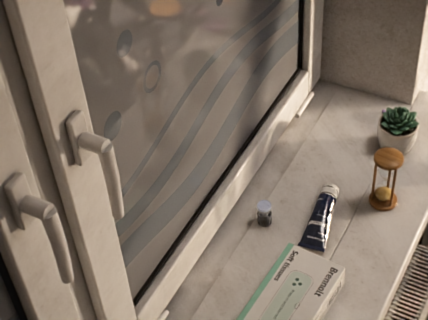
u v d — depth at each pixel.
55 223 0.861
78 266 1.088
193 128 1.296
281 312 1.337
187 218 1.393
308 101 1.717
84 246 1.044
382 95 1.779
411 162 1.632
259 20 1.409
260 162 1.579
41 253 0.951
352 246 1.489
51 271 0.985
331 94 1.799
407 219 1.526
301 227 1.530
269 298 1.359
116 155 1.094
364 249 1.482
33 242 0.928
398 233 1.503
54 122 0.891
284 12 1.509
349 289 1.421
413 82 1.712
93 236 1.054
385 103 1.765
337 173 1.624
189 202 1.379
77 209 0.995
